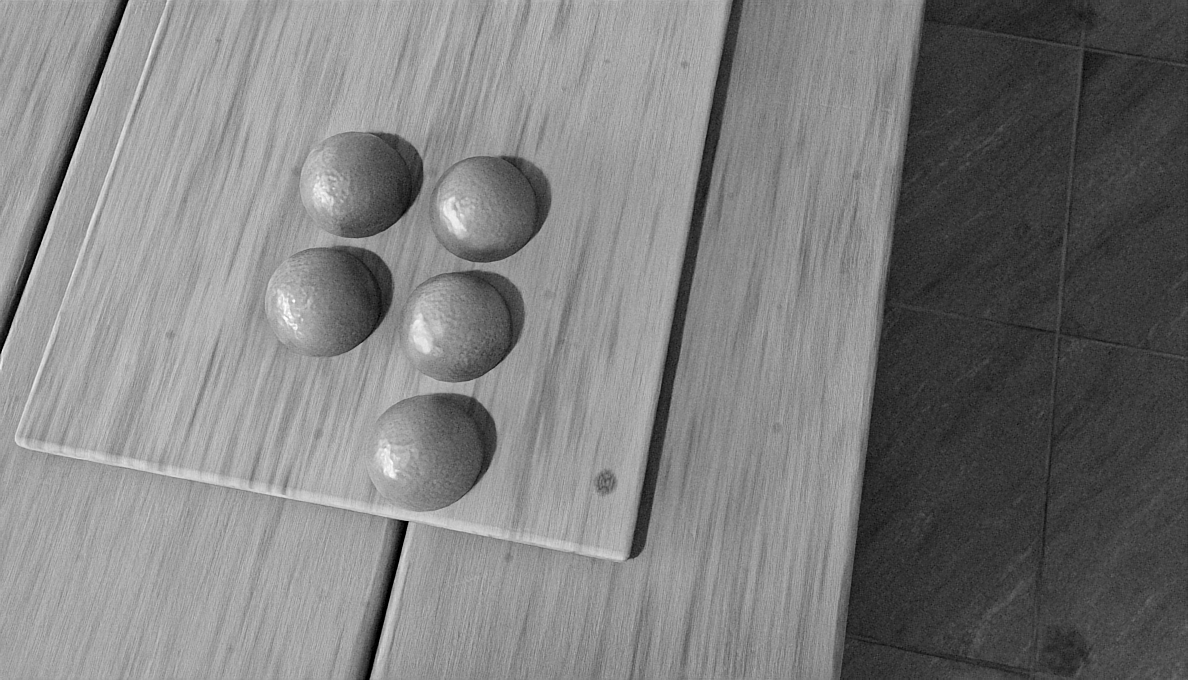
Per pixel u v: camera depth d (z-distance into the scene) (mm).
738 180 522
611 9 534
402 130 514
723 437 487
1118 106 1651
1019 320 1555
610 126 516
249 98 518
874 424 1510
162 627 462
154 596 465
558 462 471
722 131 530
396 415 454
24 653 458
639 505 470
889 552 1462
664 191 507
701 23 532
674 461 484
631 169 510
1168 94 1658
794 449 486
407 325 469
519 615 465
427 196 505
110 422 474
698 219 517
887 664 1422
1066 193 1610
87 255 495
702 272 509
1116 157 1628
